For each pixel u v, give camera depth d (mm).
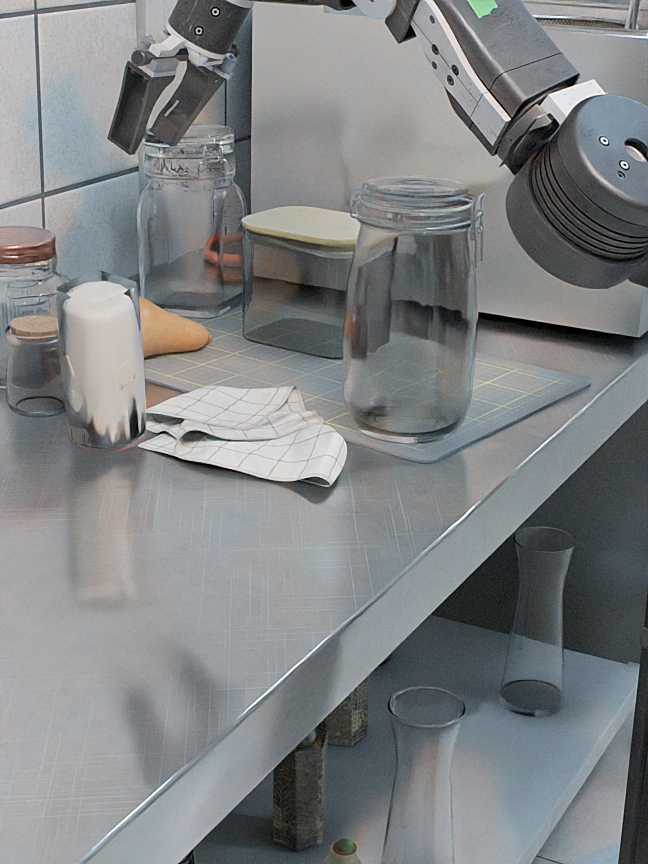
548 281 1722
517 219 1047
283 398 1464
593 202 999
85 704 962
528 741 2171
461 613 2668
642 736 1299
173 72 1277
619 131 1018
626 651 2543
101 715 950
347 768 2095
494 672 2352
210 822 938
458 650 2415
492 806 2020
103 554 1166
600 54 1619
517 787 2063
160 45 1258
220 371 1572
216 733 935
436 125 1727
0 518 1224
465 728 2199
